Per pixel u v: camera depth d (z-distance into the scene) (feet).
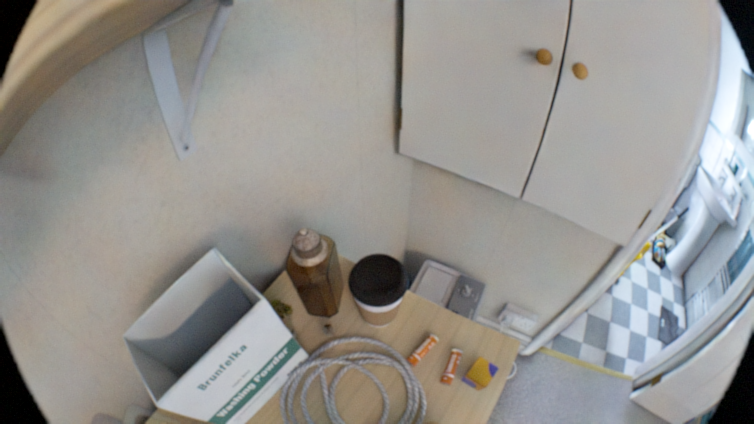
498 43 1.203
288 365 0.929
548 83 1.175
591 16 0.797
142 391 0.713
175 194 0.789
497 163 1.656
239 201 1.080
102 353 0.526
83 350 0.431
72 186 0.404
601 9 0.733
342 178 1.723
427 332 1.154
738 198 1.556
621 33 0.737
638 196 1.131
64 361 0.310
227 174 0.976
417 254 3.521
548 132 1.337
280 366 0.879
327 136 1.439
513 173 1.628
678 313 3.119
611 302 3.905
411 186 2.881
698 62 0.425
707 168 3.276
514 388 3.150
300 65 1.072
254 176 1.107
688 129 0.687
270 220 1.293
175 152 0.734
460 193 2.585
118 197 0.580
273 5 0.803
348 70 1.357
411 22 1.383
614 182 1.212
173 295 0.684
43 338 0.230
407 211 3.106
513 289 2.924
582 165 1.305
